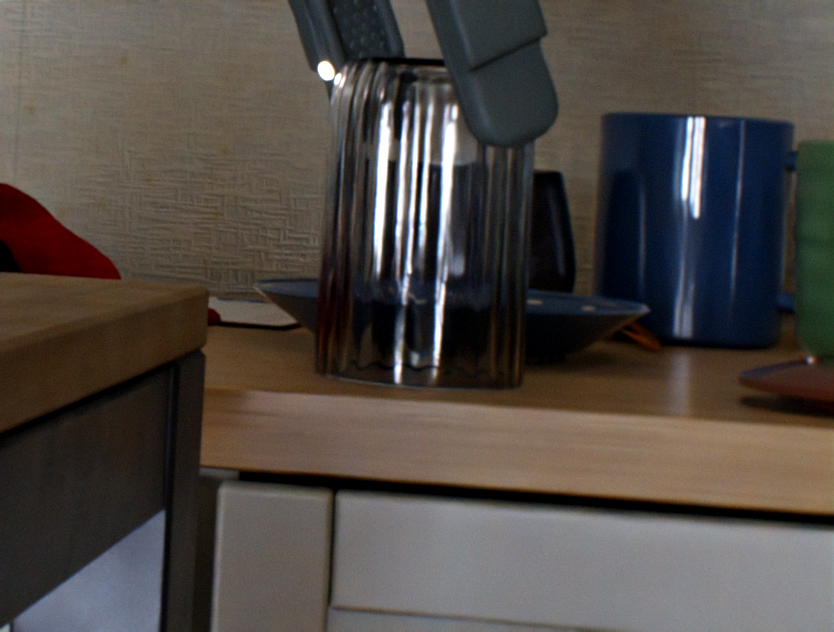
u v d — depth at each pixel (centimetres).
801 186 83.8
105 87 118.5
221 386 71.5
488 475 70.5
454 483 70.7
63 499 46.4
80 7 118.6
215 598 70.9
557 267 97.2
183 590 59.2
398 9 116.7
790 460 69.4
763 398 77.2
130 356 51.1
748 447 69.6
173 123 118.1
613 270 99.7
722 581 69.0
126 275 118.5
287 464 71.2
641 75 115.3
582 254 115.7
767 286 98.6
